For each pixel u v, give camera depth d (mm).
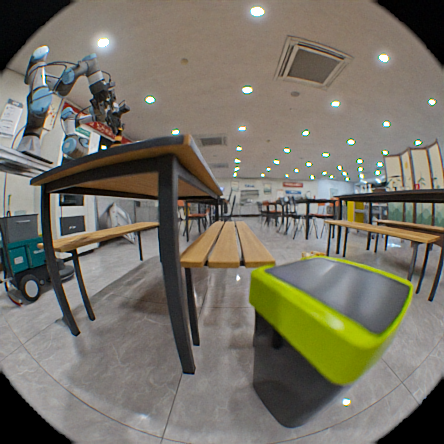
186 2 480
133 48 996
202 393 343
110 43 758
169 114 2884
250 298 355
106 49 826
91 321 611
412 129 1646
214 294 1089
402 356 218
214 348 583
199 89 2155
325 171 7751
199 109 2810
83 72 265
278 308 254
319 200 2769
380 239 2339
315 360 155
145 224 1588
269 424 199
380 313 137
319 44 898
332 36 697
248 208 10450
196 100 2482
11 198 804
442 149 1445
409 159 1400
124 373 364
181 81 1894
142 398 274
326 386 130
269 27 846
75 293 834
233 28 916
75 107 1623
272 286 280
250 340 628
